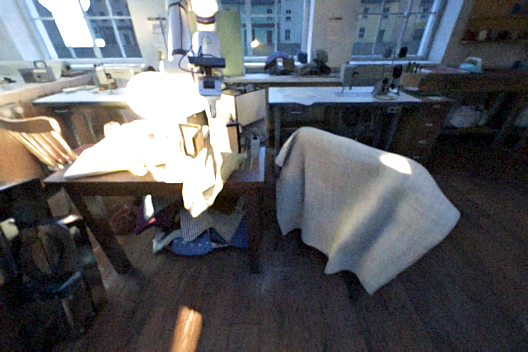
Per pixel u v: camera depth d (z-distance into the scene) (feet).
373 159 2.496
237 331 3.527
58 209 6.083
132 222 5.357
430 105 6.002
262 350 3.311
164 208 4.274
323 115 9.801
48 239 3.305
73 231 3.355
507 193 6.477
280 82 7.856
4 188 2.845
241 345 3.367
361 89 7.211
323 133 2.970
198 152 3.036
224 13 7.168
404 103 5.915
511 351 3.269
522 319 3.632
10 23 8.314
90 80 8.560
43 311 3.093
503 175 7.297
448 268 4.433
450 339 3.405
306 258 4.665
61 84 7.354
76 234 3.407
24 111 6.269
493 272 4.348
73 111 6.475
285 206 3.963
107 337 3.476
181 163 3.460
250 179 3.055
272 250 4.847
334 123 8.627
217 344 3.382
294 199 3.871
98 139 8.357
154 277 4.334
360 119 7.362
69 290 3.171
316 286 4.151
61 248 3.302
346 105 5.966
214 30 4.380
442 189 6.676
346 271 4.401
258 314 3.738
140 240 5.126
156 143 3.918
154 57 8.653
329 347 3.335
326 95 6.551
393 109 6.048
